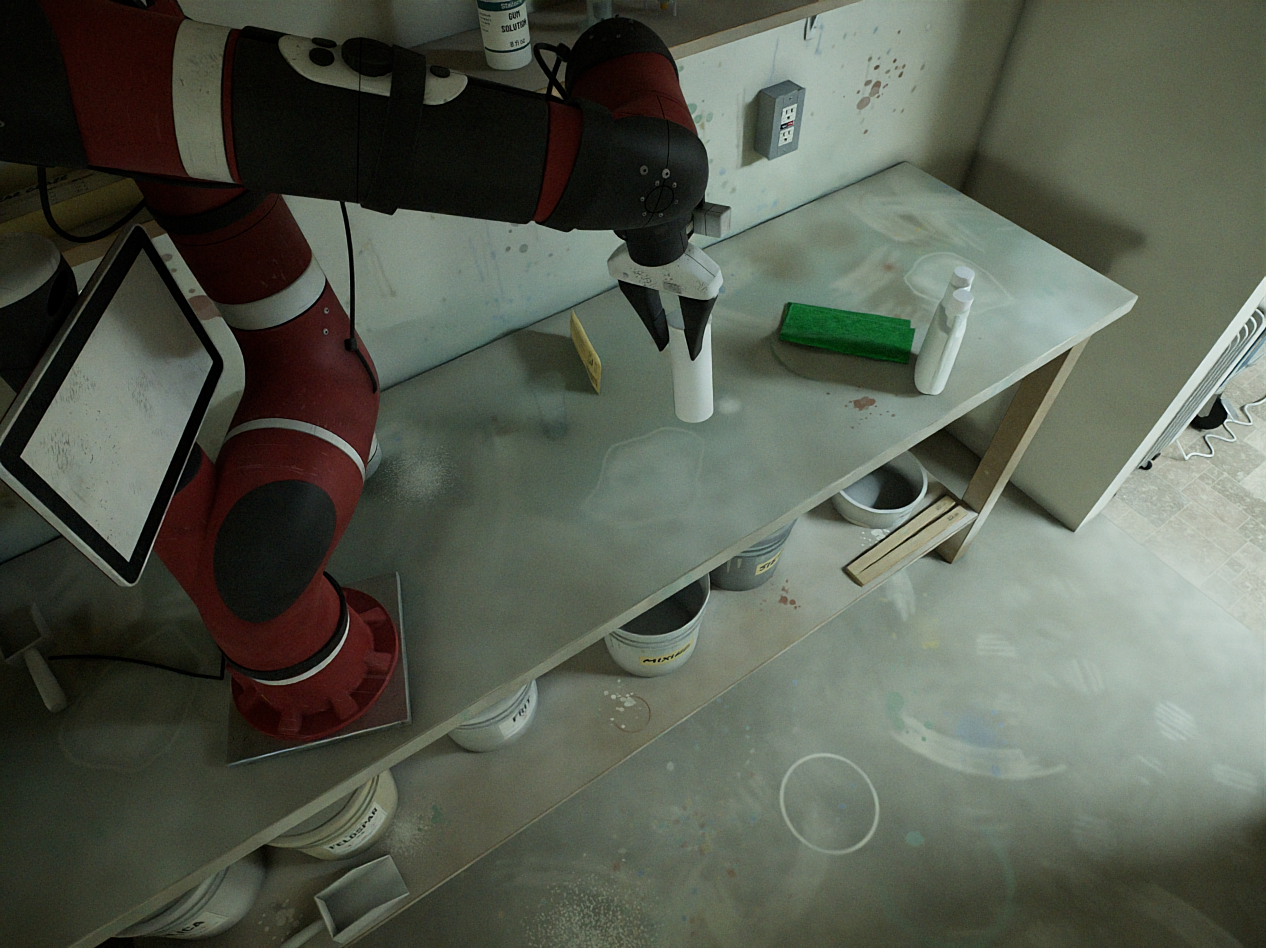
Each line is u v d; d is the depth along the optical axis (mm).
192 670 981
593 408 1248
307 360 745
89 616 1034
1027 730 1801
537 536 1096
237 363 1112
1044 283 1416
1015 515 2183
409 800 1511
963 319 1128
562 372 1302
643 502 1128
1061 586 2037
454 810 1498
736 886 1615
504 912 1596
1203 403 2092
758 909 1587
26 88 389
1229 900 1563
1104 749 1767
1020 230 1521
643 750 1800
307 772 897
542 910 1597
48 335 516
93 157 429
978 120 1765
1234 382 2485
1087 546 2112
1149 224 1578
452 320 1286
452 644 995
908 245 1498
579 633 1000
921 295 1403
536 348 1341
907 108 1592
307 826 1260
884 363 1295
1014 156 1765
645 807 1721
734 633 1717
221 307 702
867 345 1306
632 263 768
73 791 888
